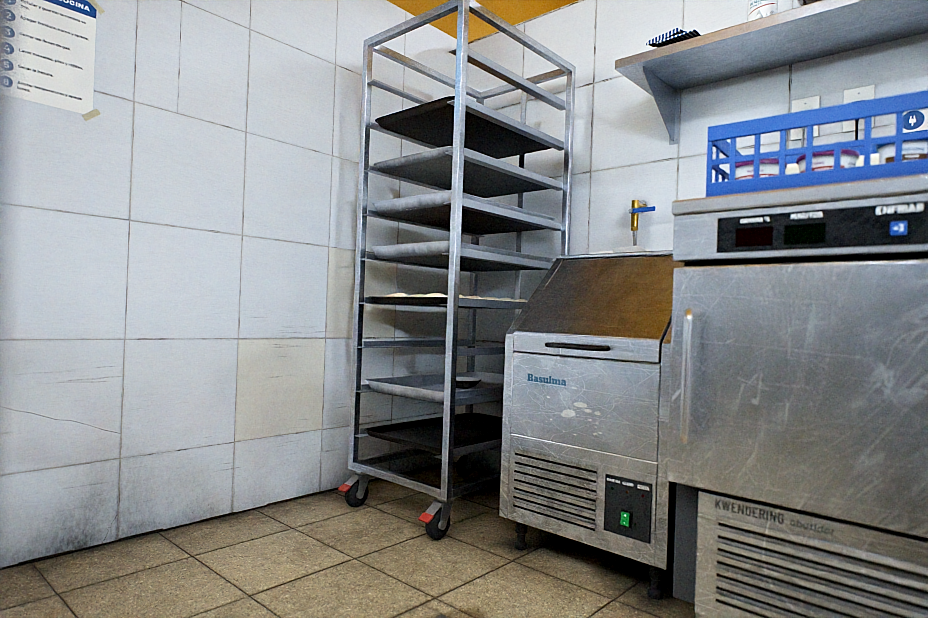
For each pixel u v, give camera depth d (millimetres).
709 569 1115
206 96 1771
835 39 1580
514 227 2153
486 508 2009
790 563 1019
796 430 996
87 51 1535
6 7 167
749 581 1064
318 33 2058
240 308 1867
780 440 1012
